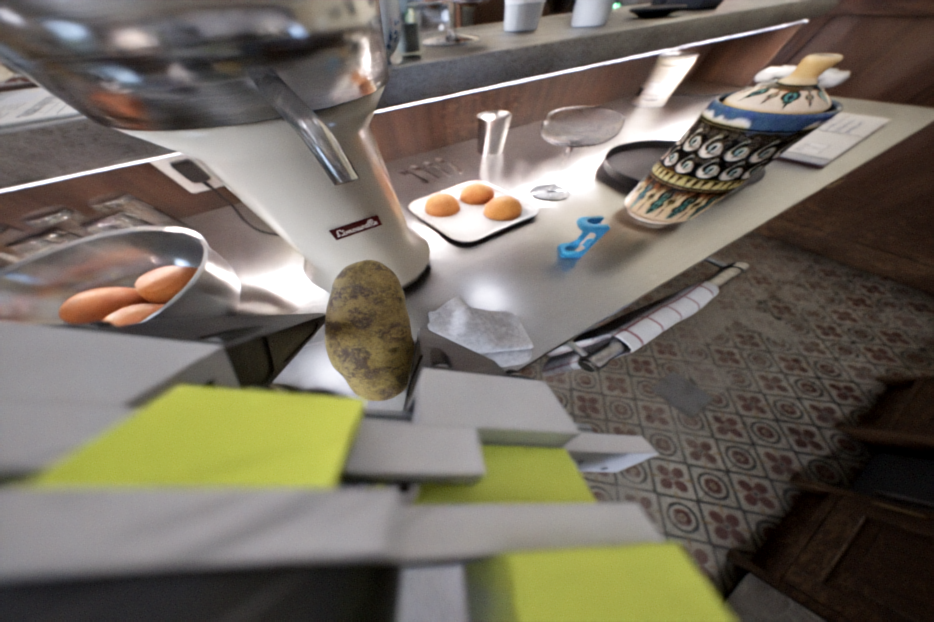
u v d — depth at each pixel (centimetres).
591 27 45.1
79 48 7.7
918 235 113.5
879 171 110.7
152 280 24.2
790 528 71.3
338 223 19.1
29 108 23.4
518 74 36.1
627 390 99.9
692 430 90.0
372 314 9.8
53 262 24.6
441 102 50.7
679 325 117.1
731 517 75.2
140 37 7.6
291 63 9.4
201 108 9.6
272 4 8.0
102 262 27.0
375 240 22.7
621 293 29.3
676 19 46.0
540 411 5.7
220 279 23.6
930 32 86.6
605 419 93.8
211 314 22.9
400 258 27.4
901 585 49.9
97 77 8.4
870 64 97.6
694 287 33.6
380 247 23.9
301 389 24.0
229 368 5.7
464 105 53.7
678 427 90.8
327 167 9.8
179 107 9.5
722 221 36.7
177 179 40.1
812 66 20.7
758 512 75.6
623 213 39.2
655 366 105.5
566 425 5.4
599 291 29.6
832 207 127.0
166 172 38.7
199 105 9.5
